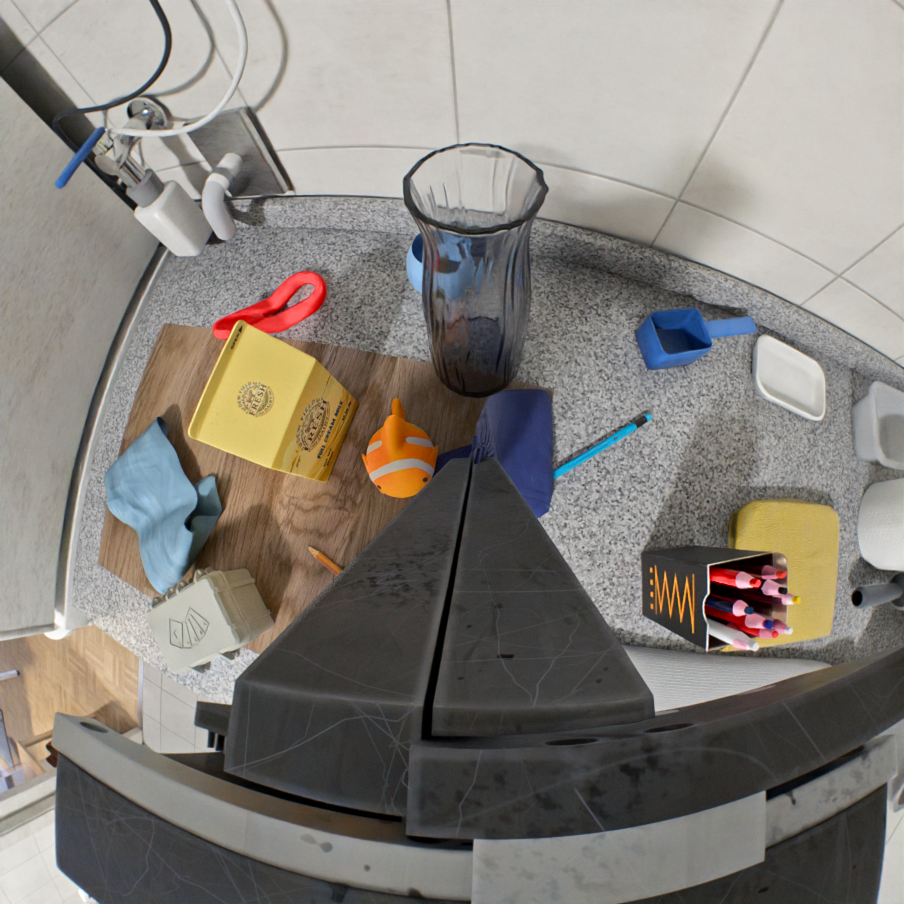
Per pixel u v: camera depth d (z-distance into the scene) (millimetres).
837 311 285
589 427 334
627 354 344
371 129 268
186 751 1100
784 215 220
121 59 151
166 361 376
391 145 286
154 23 126
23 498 277
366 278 374
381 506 333
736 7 86
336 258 382
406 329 361
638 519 317
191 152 294
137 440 338
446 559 55
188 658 256
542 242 345
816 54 83
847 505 299
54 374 300
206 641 258
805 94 114
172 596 267
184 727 1121
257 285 384
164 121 233
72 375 328
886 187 131
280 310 375
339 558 327
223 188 286
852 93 90
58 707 1138
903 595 240
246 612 289
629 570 310
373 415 347
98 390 390
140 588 332
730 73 132
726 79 138
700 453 323
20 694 1151
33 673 1176
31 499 289
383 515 331
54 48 101
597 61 165
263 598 324
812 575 276
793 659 269
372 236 384
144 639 322
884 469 300
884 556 251
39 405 287
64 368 313
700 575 213
